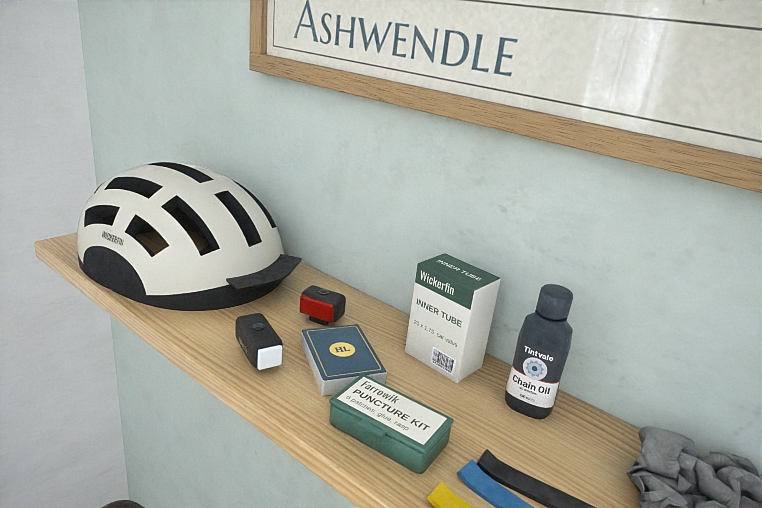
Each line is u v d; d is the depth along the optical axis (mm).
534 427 512
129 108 973
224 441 1060
